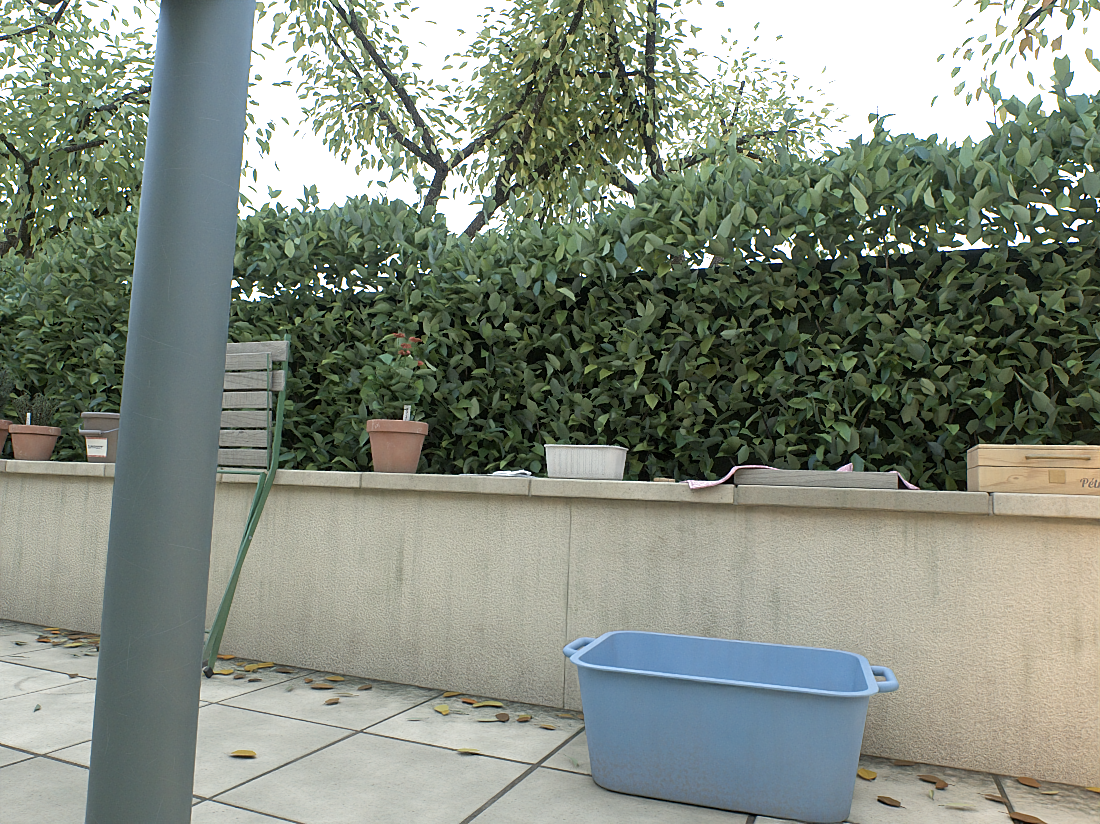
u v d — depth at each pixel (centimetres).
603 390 237.9
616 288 237.7
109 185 553.2
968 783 144.0
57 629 249.3
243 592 223.4
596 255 239.3
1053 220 189.5
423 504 203.4
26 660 208.0
